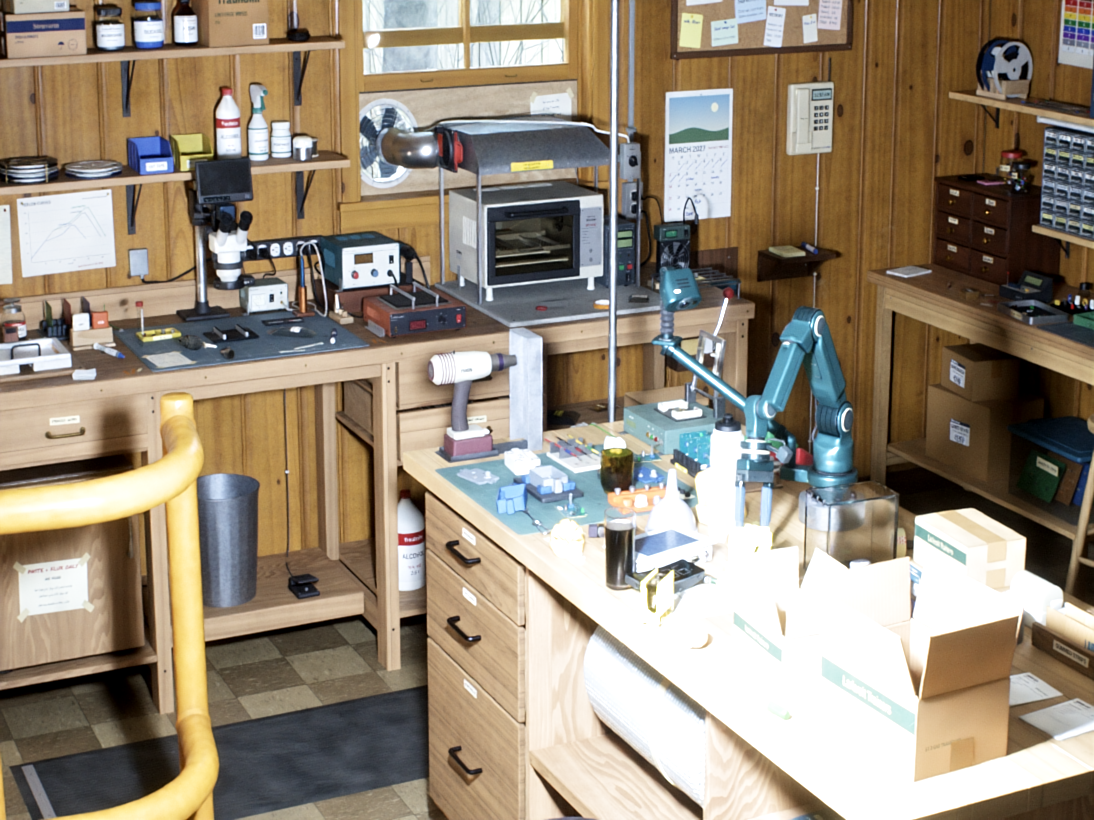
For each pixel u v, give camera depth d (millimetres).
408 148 6299
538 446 4851
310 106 6339
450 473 4675
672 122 6936
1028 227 7118
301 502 6601
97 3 5971
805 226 7278
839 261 7377
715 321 6338
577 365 6966
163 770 5431
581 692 4444
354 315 6184
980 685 3174
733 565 3840
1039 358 6588
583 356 6969
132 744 5591
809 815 3698
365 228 6490
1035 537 7252
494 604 4473
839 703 3312
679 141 6963
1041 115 6939
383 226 6517
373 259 6268
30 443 5433
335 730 5680
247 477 6233
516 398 4921
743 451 4130
